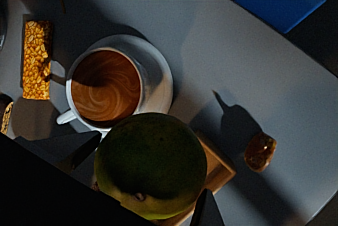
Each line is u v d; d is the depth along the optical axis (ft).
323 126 1.001
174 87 1.079
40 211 0.271
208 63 1.039
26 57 1.122
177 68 1.064
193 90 1.068
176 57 1.057
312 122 1.006
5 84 1.218
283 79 0.999
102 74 0.883
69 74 0.882
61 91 1.169
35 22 1.088
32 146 0.408
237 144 1.075
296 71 0.984
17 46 1.171
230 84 1.039
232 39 1.007
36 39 1.097
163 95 1.042
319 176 1.037
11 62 1.191
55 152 0.436
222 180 0.970
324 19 2.985
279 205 1.088
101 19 1.081
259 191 1.092
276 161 1.058
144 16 1.049
